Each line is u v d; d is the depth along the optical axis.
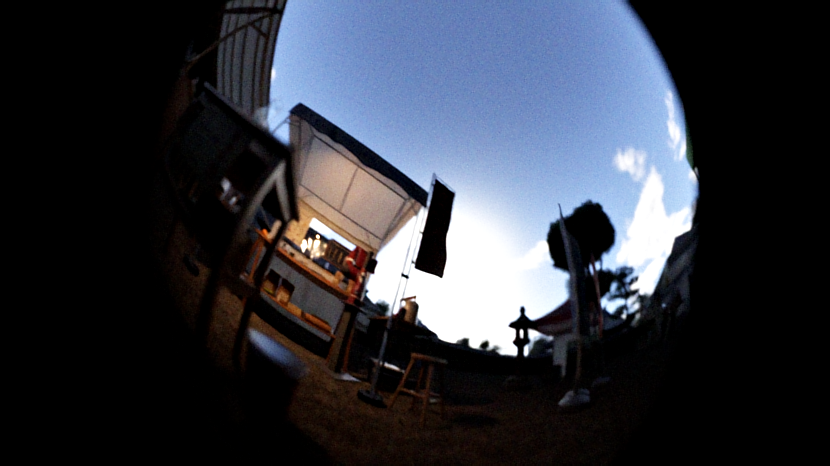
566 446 0.279
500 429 0.793
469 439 0.659
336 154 2.491
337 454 0.291
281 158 0.471
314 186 2.686
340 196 2.801
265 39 0.867
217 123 0.297
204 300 0.183
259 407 0.215
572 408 0.722
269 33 0.851
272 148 0.464
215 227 0.325
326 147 2.424
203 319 0.161
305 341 1.993
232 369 0.286
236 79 1.214
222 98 0.295
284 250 1.804
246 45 0.873
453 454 0.477
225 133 0.328
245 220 0.356
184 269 0.325
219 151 0.305
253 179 0.559
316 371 1.080
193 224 0.218
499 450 0.498
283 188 0.579
